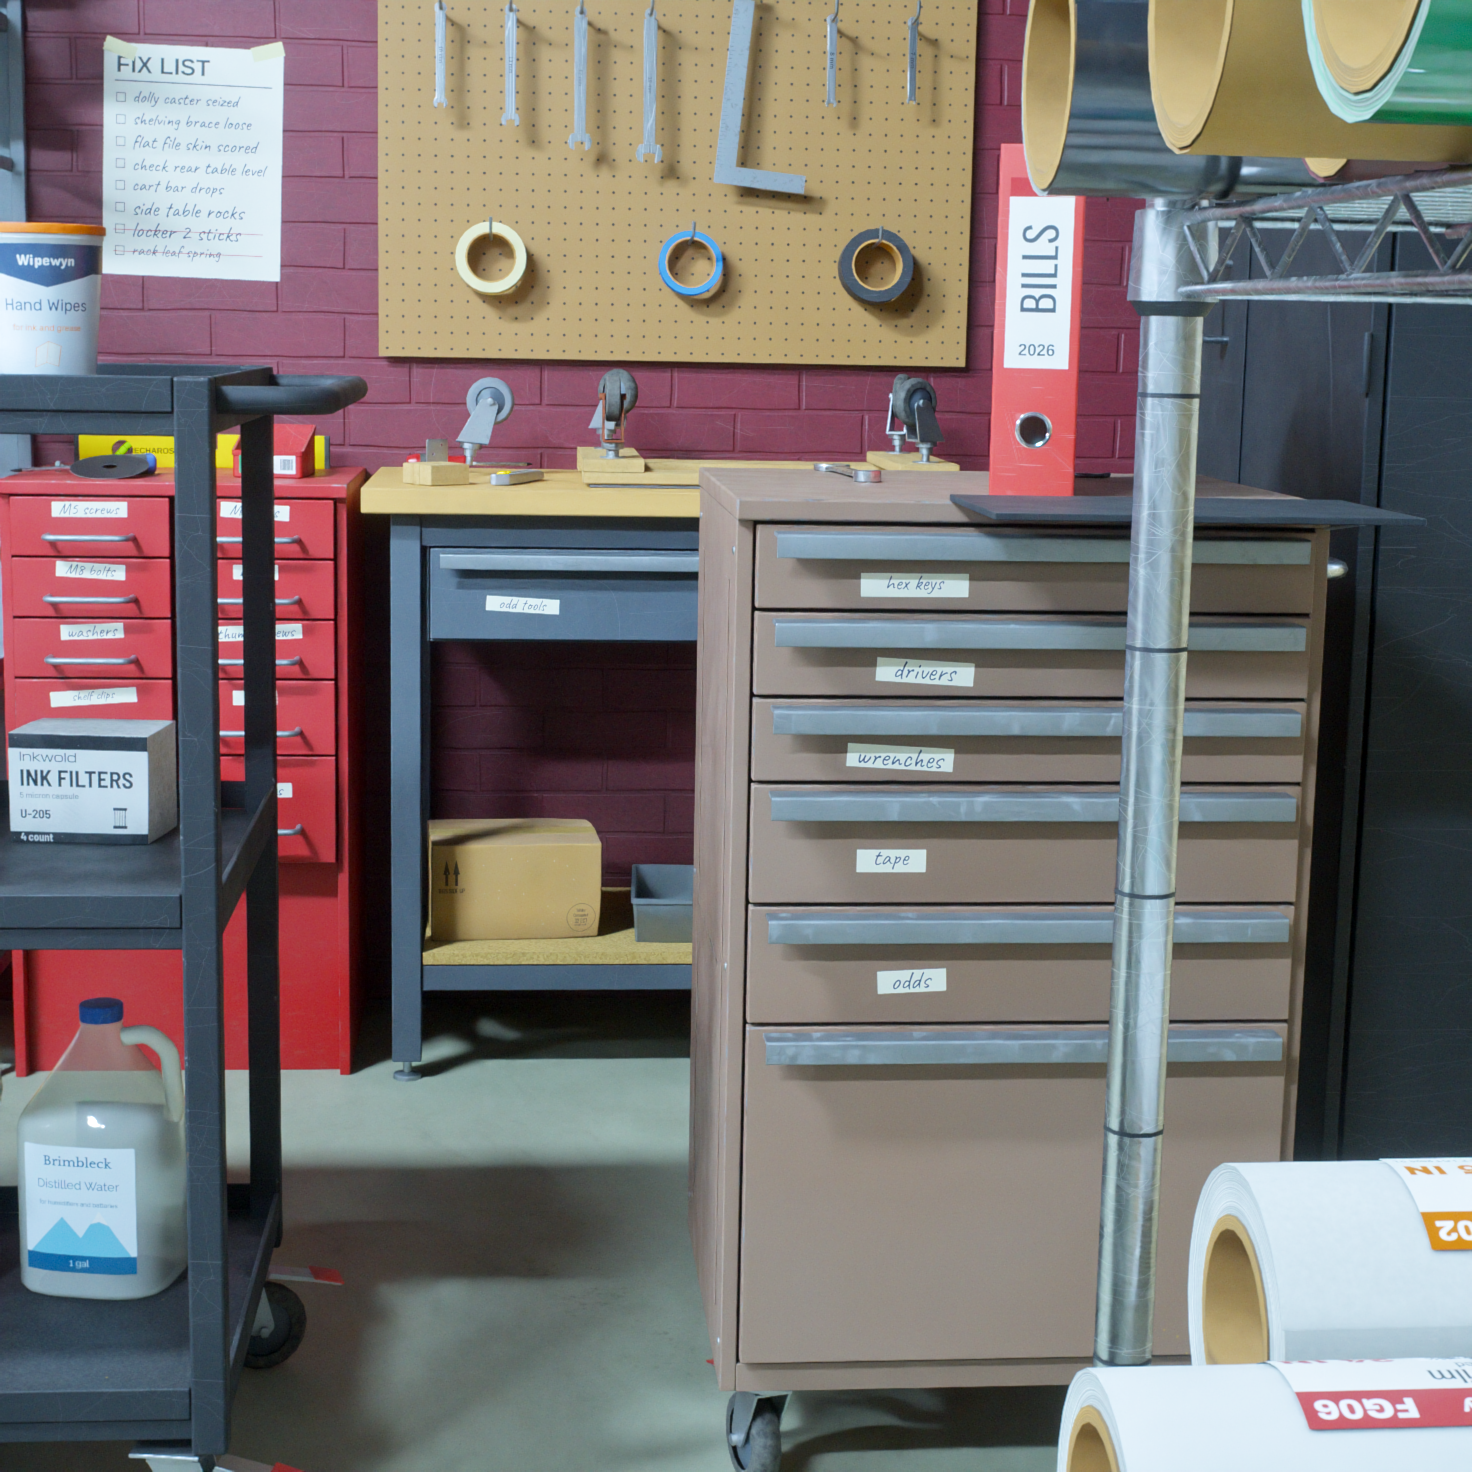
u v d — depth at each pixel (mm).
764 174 3923
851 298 4010
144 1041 2448
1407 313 2438
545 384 4012
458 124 3909
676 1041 3944
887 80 3959
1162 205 959
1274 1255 894
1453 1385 782
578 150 3933
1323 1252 896
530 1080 3726
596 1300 2892
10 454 3949
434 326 3957
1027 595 2222
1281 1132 2329
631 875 4158
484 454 4021
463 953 3687
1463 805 2526
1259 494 2377
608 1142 3451
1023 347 2231
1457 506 2474
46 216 3898
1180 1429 759
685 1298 2904
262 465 2535
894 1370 2349
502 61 3900
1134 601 988
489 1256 3022
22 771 2420
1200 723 2225
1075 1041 2264
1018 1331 2337
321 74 3901
